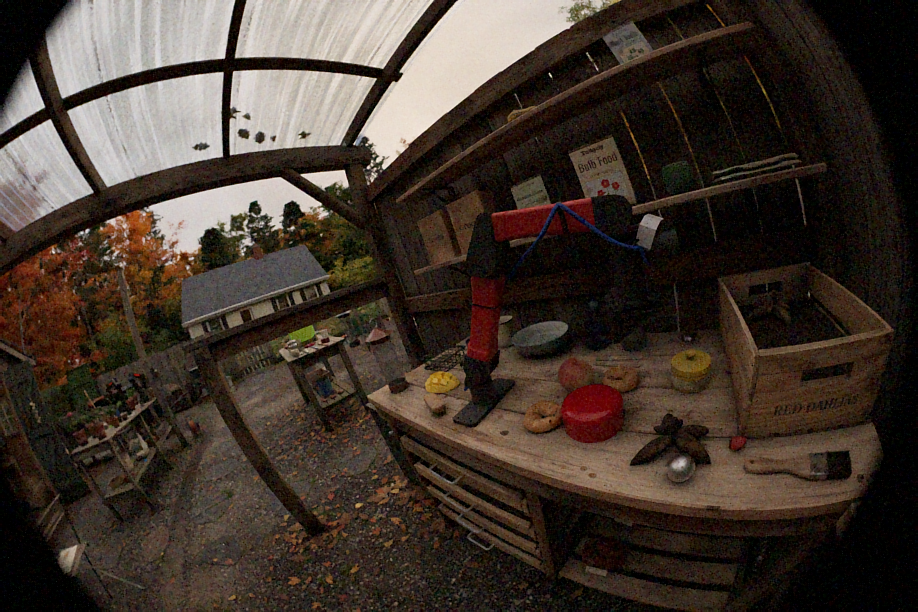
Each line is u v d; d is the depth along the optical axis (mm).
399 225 1422
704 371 327
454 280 1252
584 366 517
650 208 421
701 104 352
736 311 281
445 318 1387
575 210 387
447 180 953
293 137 1267
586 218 377
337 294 1337
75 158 306
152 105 506
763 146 267
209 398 4349
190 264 33143
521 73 639
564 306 872
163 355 4401
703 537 320
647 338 611
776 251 306
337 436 2113
